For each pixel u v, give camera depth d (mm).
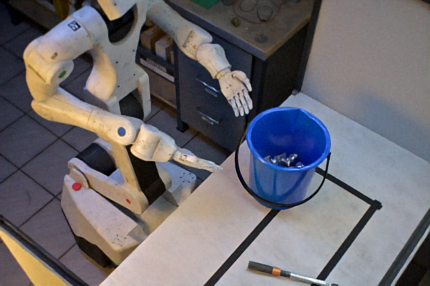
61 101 1583
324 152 1568
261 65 2191
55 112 1588
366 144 1940
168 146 1550
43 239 2591
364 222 1750
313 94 2046
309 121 1660
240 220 1735
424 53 1612
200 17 2184
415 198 1813
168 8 1774
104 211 2251
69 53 1355
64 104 1580
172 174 2374
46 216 2665
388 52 1693
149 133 1509
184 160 1579
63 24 1349
